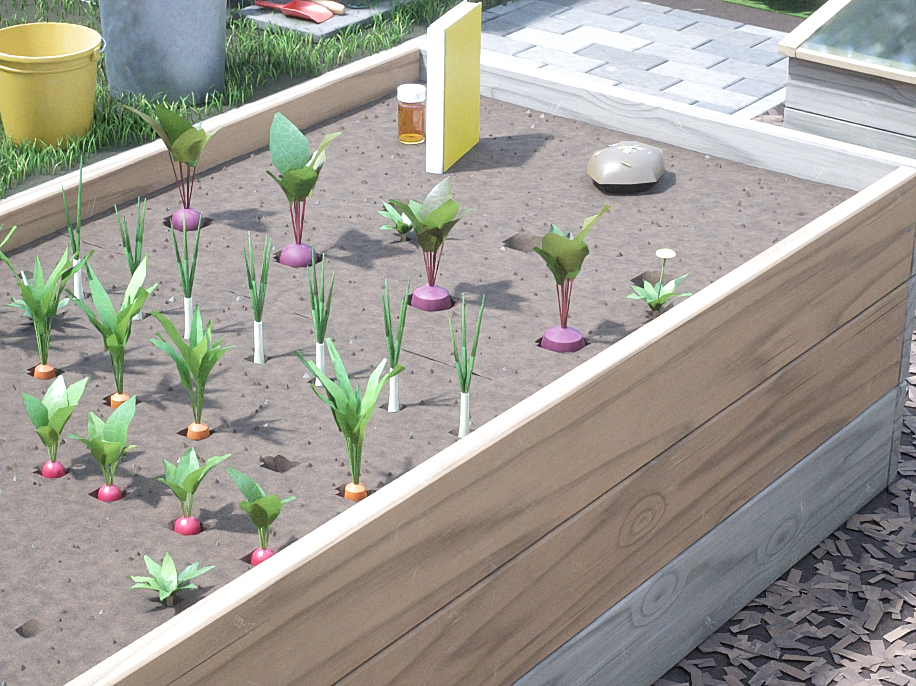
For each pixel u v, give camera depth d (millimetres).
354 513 2466
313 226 3367
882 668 3219
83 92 5010
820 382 3350
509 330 3045
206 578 2457
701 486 3114
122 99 5291
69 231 3078
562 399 2732
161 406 2829
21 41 5123
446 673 2682
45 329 2878
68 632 2357
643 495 2977
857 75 4835
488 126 3776
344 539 2426
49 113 4984
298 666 2420
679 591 3148
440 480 2553
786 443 3309
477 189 3509
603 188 3498
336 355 2607
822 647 3260
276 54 5644
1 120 5148
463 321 2729
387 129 3754
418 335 3027
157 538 2533
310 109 3753
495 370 2935
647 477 2973
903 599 3380
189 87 5299
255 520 2466
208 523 2565
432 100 3519
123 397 2830
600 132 3755
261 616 2339
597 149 3683
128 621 2377
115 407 2830
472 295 3150
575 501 2828
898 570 3457
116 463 2601
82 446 2731
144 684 2208
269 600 2343
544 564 2807
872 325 3453
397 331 2777
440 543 2590
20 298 3115
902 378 3612
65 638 2345
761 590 3380
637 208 3453
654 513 3018
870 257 3376
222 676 2311
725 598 3281
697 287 3186
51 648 2325
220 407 2829
